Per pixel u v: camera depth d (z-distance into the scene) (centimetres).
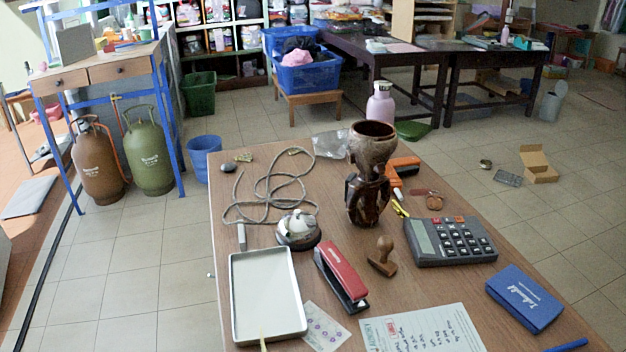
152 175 211.3
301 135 295.1
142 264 171.1
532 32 499.5
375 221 64.5
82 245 182.3
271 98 376.5
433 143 277.8
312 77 292.5
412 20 272.1
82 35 169.7
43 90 160.1
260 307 50.0
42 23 168.4
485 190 219.7
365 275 55.3
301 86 294.7
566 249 168.4
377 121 59.0
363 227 65.4
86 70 164.1
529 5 488.7
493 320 46.2
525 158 235.4
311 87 298.4
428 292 51.7
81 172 197.3
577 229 181.3
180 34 384.9
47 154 259.4
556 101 304.9
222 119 331.1
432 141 280.8
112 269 167.3
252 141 288.2
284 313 49.1
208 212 208.4
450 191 74.4
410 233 59.9
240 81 401.4
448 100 290.5
